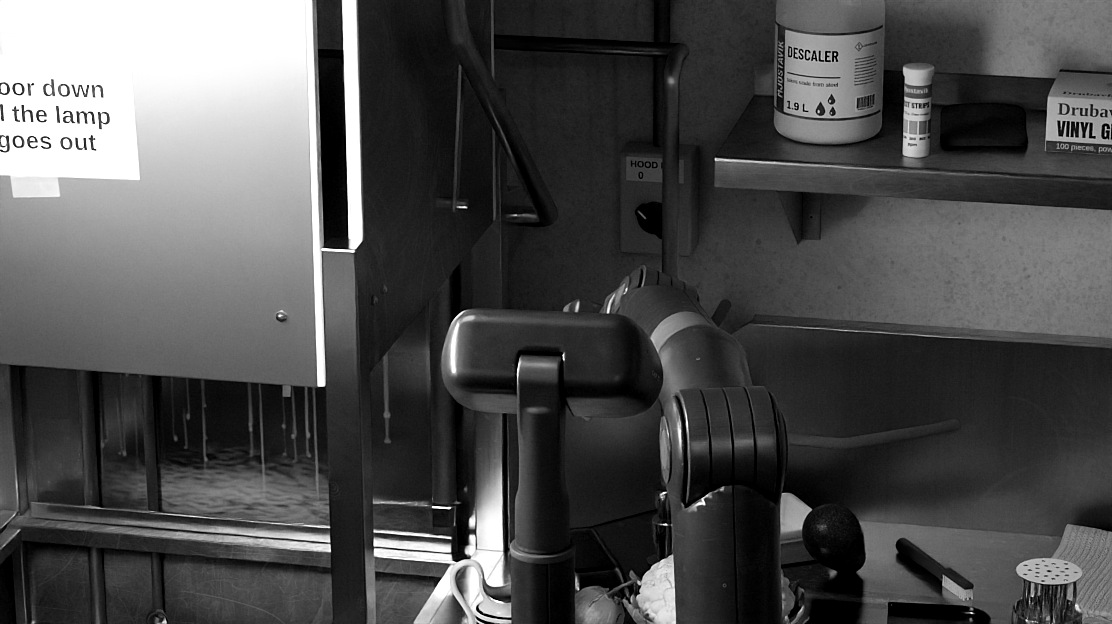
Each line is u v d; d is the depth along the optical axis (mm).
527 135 3960
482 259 3781
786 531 3826
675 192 3699
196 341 3243
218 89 3148
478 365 2549
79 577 4063
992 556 3871
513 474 3874
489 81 3465
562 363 2541
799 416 3955
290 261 3191
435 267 3499
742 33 3856
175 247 3214
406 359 3872
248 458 3964
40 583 4079
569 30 3904
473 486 3907
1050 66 3785
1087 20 3757
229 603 4026
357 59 3141
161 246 3217
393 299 3337
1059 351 3852
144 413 3952
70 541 3977
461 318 2563
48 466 4031
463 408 3877
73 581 4067
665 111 3668
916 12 3800
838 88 3634
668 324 2945
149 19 3141
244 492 3981
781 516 3931
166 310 3239
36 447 4026
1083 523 3916
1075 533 3865
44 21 3166
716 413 2744
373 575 3310
